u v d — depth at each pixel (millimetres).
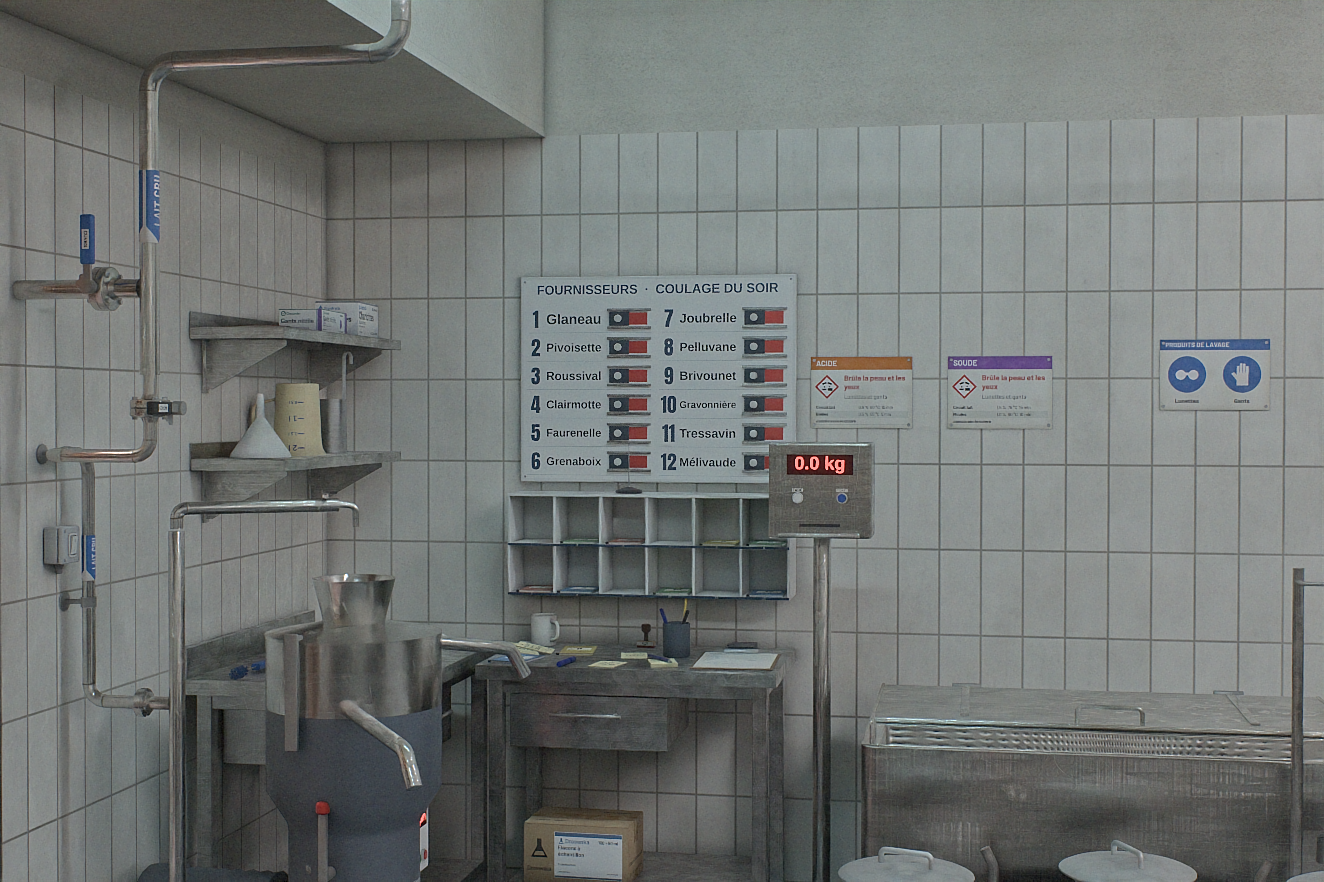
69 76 3841
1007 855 4014
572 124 5207
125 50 3962
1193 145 4882
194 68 3549
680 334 5135
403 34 3462
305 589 5200
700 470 5131
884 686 4906
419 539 5316
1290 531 4852
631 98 5173
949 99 5003
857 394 5062
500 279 5256
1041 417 4968
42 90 3731
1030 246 4969
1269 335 4854
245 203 4763
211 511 3794
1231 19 4858
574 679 4718
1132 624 4934
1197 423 4893
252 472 4494
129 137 4113
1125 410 4928
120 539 4078
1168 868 3522
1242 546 4876
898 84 5029
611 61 5182
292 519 5099
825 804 4720
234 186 4693
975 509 5009
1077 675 4964
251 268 4804
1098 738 4250
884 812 4064
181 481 4388
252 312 4812
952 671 5029
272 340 4478
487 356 5267
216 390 4587
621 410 5167
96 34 3793
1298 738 3795
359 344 4911
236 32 3771
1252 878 3916
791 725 5117
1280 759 3931
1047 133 4955
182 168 4386
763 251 5109
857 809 5085
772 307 5077
